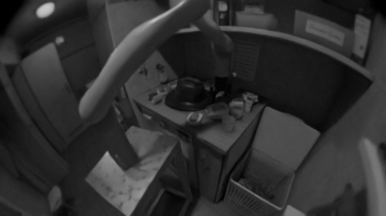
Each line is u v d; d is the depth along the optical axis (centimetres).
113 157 42.7
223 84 64.9
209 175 82.9
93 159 163.2
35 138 81.7
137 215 39.9
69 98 164.4
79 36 149.3
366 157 7.8
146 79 95.0
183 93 74.8
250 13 33.4
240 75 89.4
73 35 136.0
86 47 179.5
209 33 38.4
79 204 110.7
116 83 26.9
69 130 183.6
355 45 14.6
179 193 116.1
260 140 88.1
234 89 90.2
